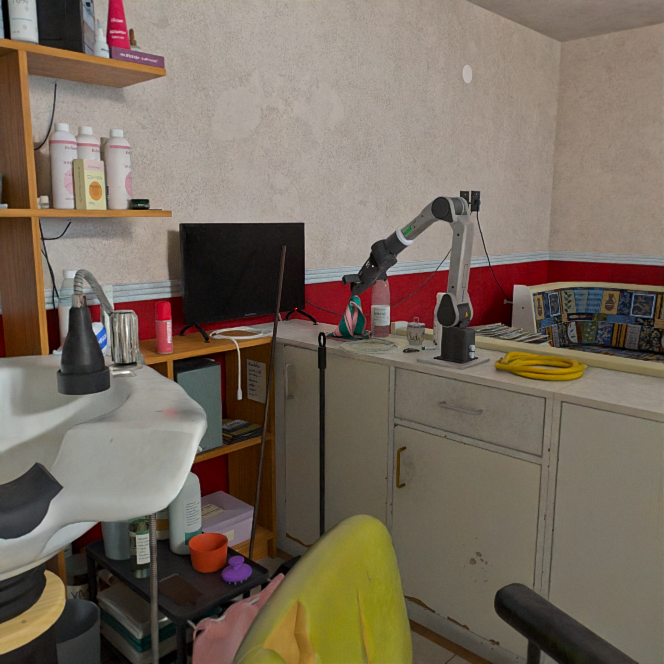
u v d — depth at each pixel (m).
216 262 2.120
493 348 1.930
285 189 2.446
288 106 2.406
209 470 2.352
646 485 1.360
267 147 2.359
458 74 3.149
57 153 1.619
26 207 1.547
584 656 0.786
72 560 1.815
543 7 3.212
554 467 1.500
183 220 2.144
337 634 0.664
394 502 1.864
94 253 1.937
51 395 1.053
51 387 1.053
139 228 2.033
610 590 1.444
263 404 2.193
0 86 1.565
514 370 1.620
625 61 3.615
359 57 2.643
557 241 4.019
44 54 1.513
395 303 3.017
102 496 0.680
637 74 3.580
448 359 1.746
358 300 2.058
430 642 1.825
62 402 1.050
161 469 0.667
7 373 1.048
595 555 1.458
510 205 3.662
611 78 3.678
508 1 3.124
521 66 3.561
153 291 2.083
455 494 1.709
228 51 2.187
